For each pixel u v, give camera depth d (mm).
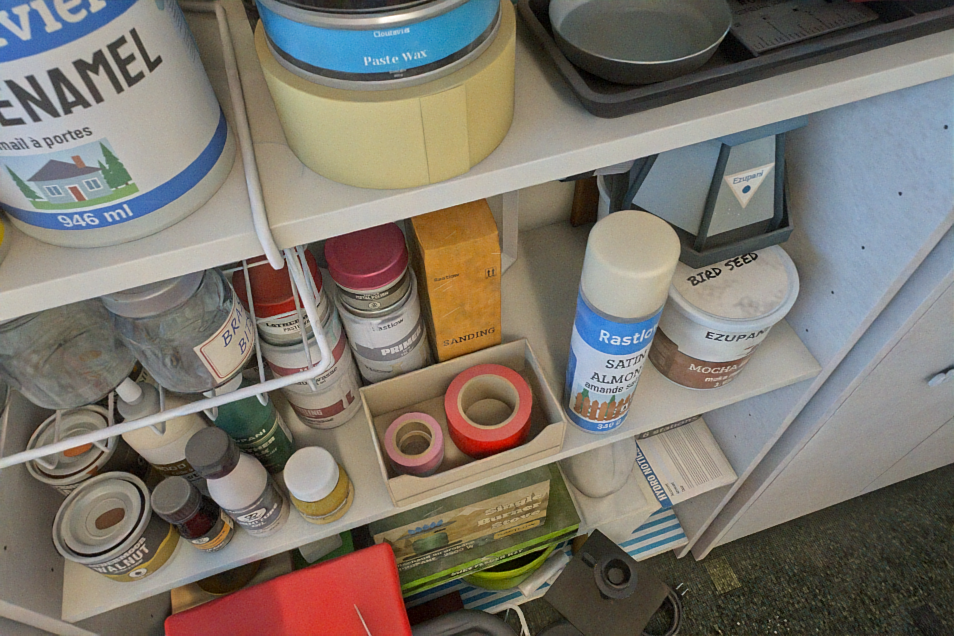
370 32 250
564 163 321
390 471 617
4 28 213
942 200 488
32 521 554
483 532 769
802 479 968
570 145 319
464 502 683
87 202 270
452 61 273
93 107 244
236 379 511
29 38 218
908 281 576
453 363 620
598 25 355
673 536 1156
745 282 578
